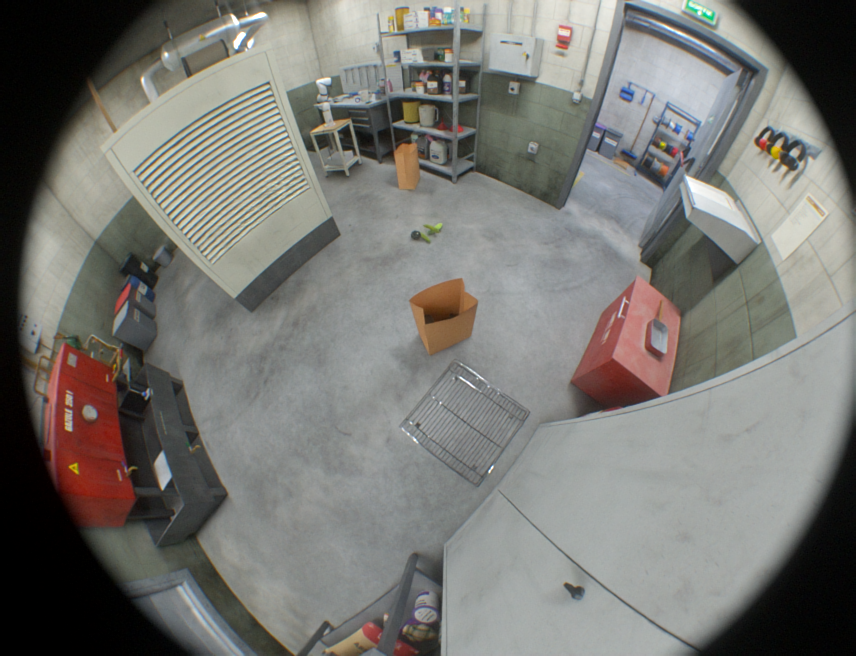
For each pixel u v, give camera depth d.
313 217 1.687
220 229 1.092
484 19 1.046
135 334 1.229
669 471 0.258
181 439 0.881
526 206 2.227
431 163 2.470
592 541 0.291
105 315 0.928
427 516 1.003
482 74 1.553
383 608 0.592
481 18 1.058
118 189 0.971
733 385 0.215
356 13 1.357
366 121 2.254
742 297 0.523
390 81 2.105
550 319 1.588
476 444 1.208
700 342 0.737
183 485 0.637
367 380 1.396
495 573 0.429
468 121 2.086
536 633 0.157
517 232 2.022
